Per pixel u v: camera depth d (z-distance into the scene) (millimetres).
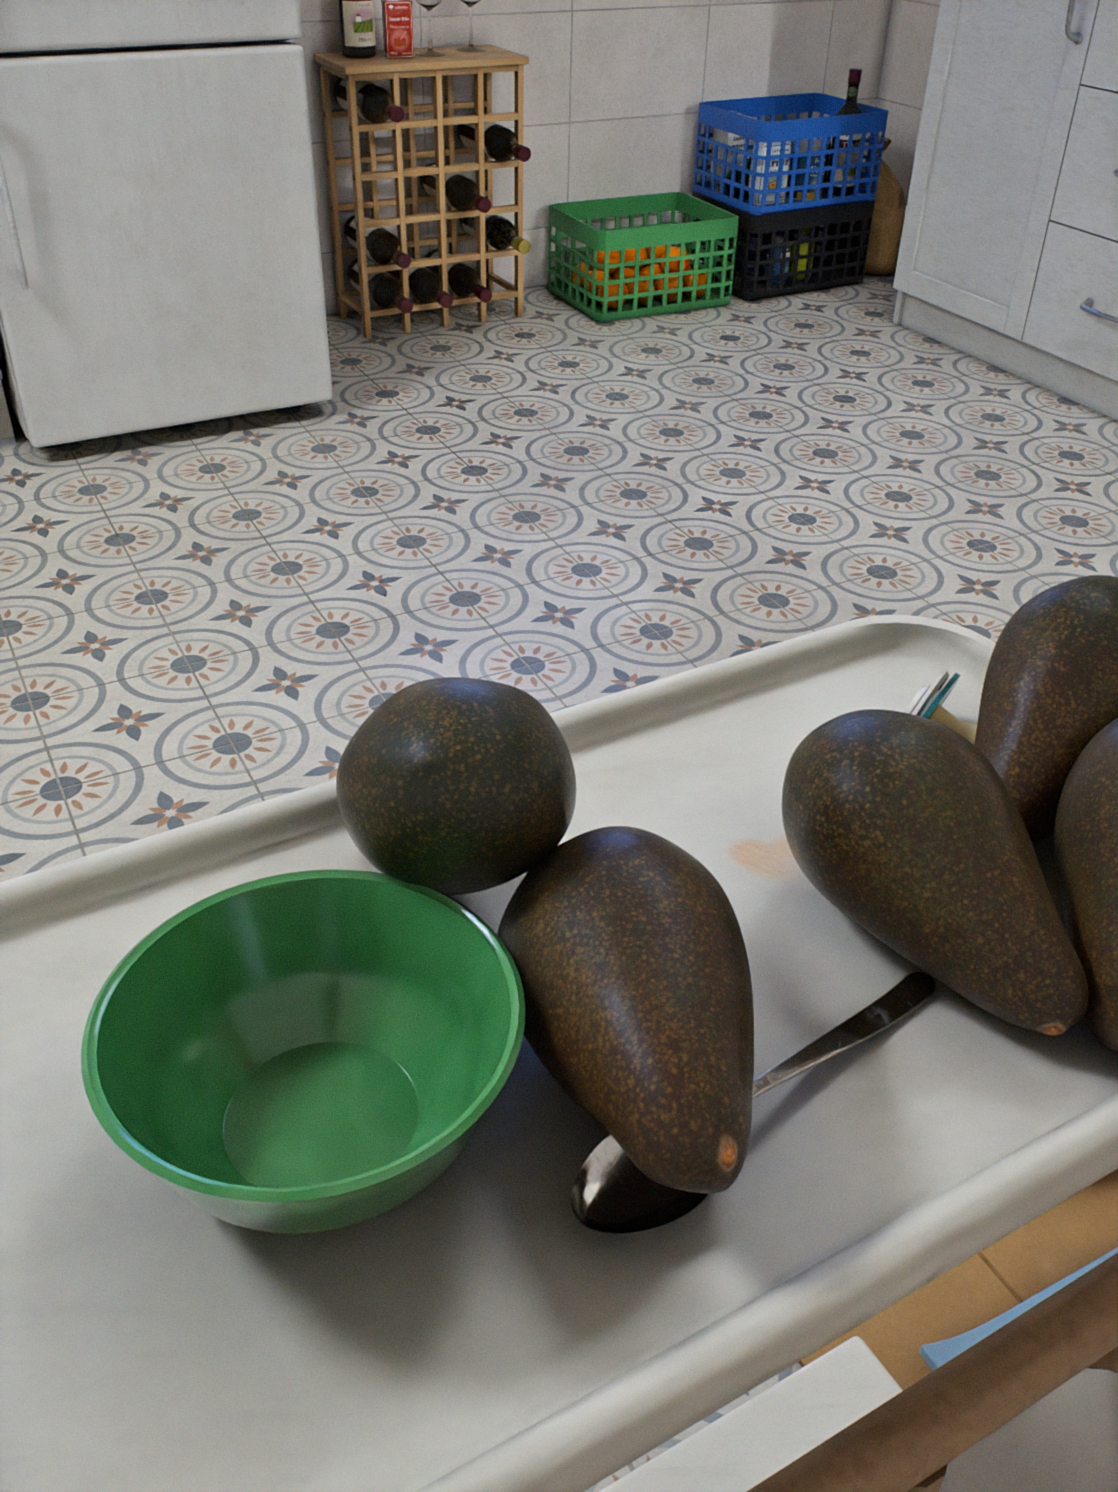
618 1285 308
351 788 347
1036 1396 345
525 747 338
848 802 376
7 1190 326
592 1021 310
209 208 2373
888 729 388
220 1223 319
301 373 2620
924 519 2376
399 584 2135
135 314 2408
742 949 331
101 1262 310
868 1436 328
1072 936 376
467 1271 310
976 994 366
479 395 2835
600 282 3206
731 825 450
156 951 336
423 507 2373
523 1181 331
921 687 484
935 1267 312
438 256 3121
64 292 2331
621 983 311
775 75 3508
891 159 3710
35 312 2325
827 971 394
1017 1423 476
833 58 3564
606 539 2283
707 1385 280
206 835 424
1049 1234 1165
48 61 2136
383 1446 277
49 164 2214
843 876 379
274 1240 316
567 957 322
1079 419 2794
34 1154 335
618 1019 306
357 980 363
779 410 2800
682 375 2964
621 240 3161
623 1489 662
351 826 352
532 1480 262
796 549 2267
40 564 2165
